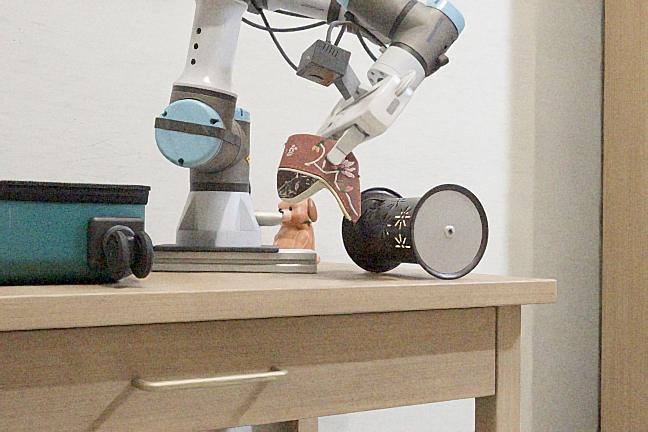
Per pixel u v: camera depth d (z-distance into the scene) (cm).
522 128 197.7
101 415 85.2
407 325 105.7
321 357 99.0
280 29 129.5
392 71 106.7
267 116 162.1
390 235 114.7
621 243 207.4
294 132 165.2
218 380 88.1
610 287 209.9
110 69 145.9
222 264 121.4
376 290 99.3
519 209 197.1
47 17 140.3
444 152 185.2
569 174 230.5
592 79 235.5
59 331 83.1
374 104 97.9
